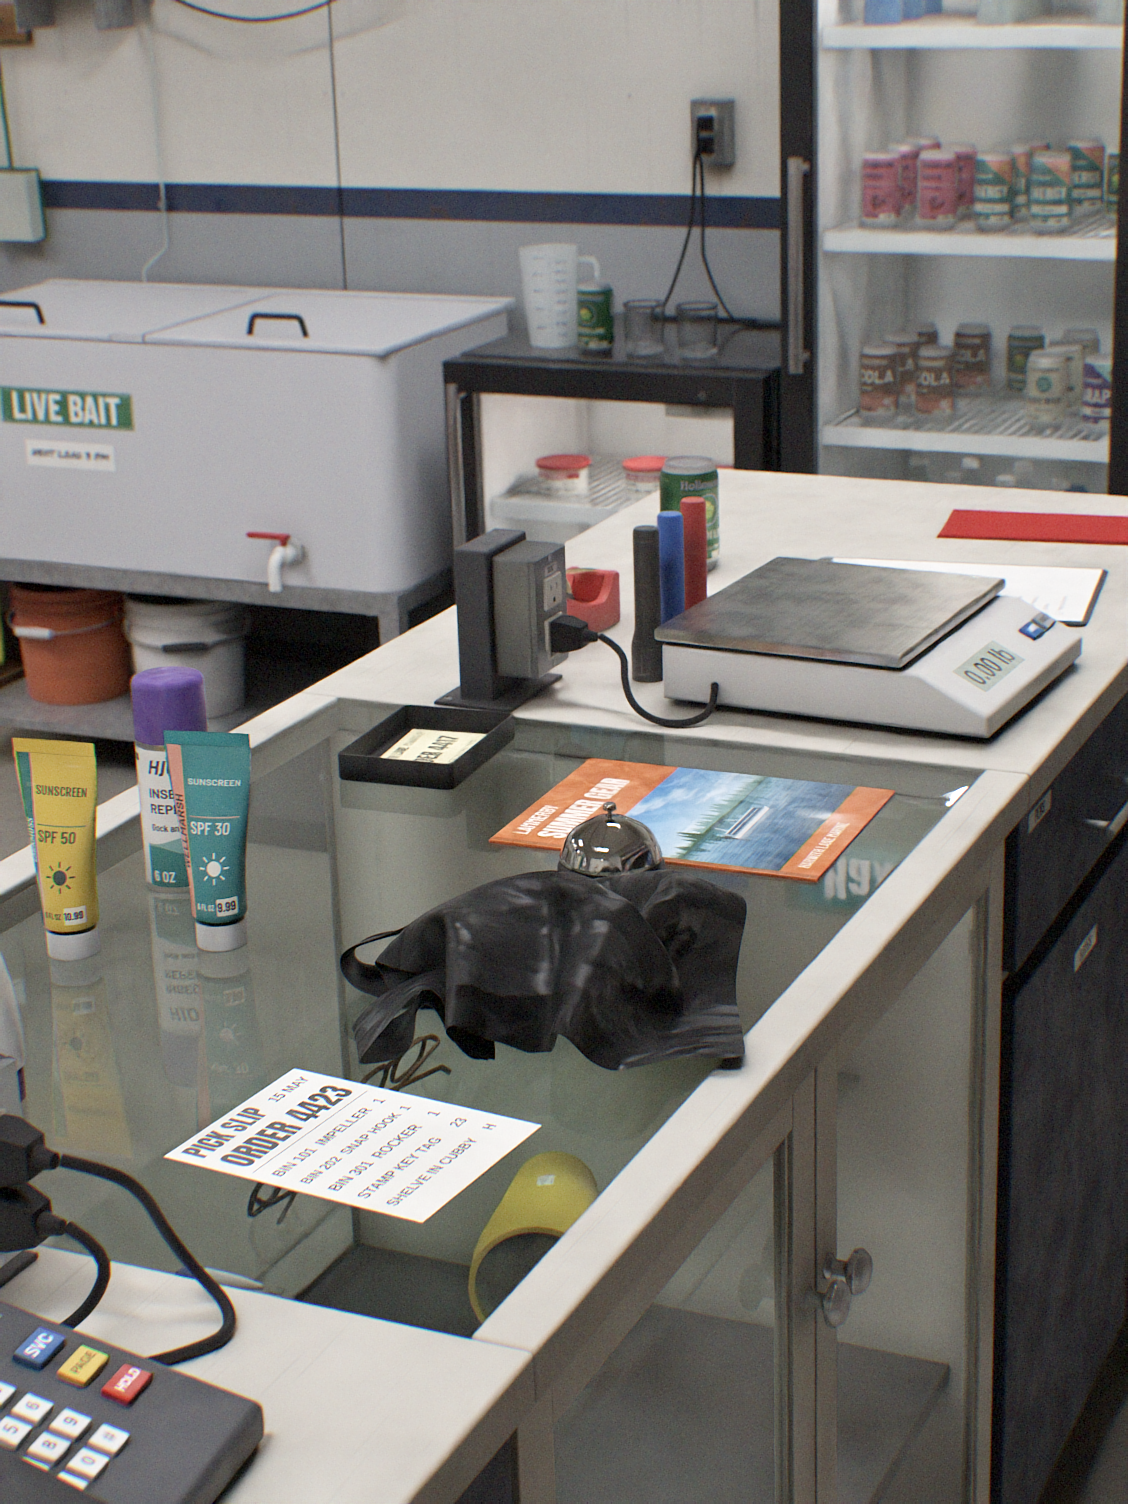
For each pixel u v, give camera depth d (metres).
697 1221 1.688
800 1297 1.903
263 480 4.884
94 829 1.928
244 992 4.254
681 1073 2.512
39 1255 1.537
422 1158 1.635
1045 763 2.328
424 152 5.188
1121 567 2.919
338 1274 2.678
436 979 1.788
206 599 5.396
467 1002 1.750
